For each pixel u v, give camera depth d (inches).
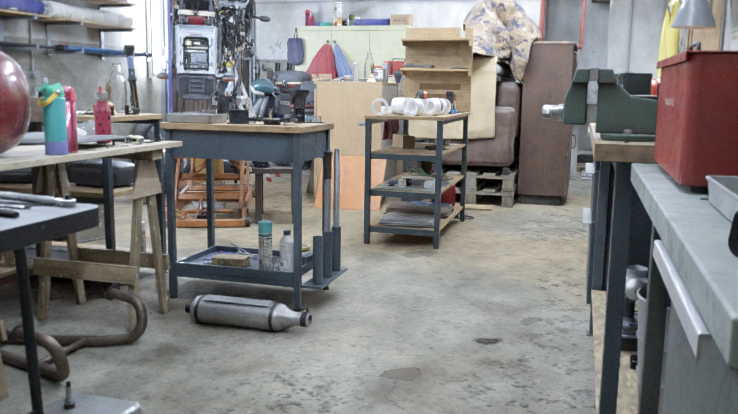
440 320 127.38
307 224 213.70
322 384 99.21
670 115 51.22
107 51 259.36
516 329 123.26
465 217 229.08
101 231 188.55
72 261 121.17
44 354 108.45
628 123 68.45
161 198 152.88
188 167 311.24
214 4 225.87
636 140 67.27
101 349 110.87
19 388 96.30
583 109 69.44
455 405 93.32
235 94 273.20
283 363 106.48
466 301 139.01
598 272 119.00
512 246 188.36
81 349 110.73
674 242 33.22
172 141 124.03
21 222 57.04
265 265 133.86
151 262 128.06
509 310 133.79
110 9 283.58
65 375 96.02
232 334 118.49
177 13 225.81
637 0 286.72
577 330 123.27
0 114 89.44
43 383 98.02
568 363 108.30
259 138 128.41
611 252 66.89
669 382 41.26
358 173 246.87
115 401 84.18
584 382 101.35
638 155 63.87
